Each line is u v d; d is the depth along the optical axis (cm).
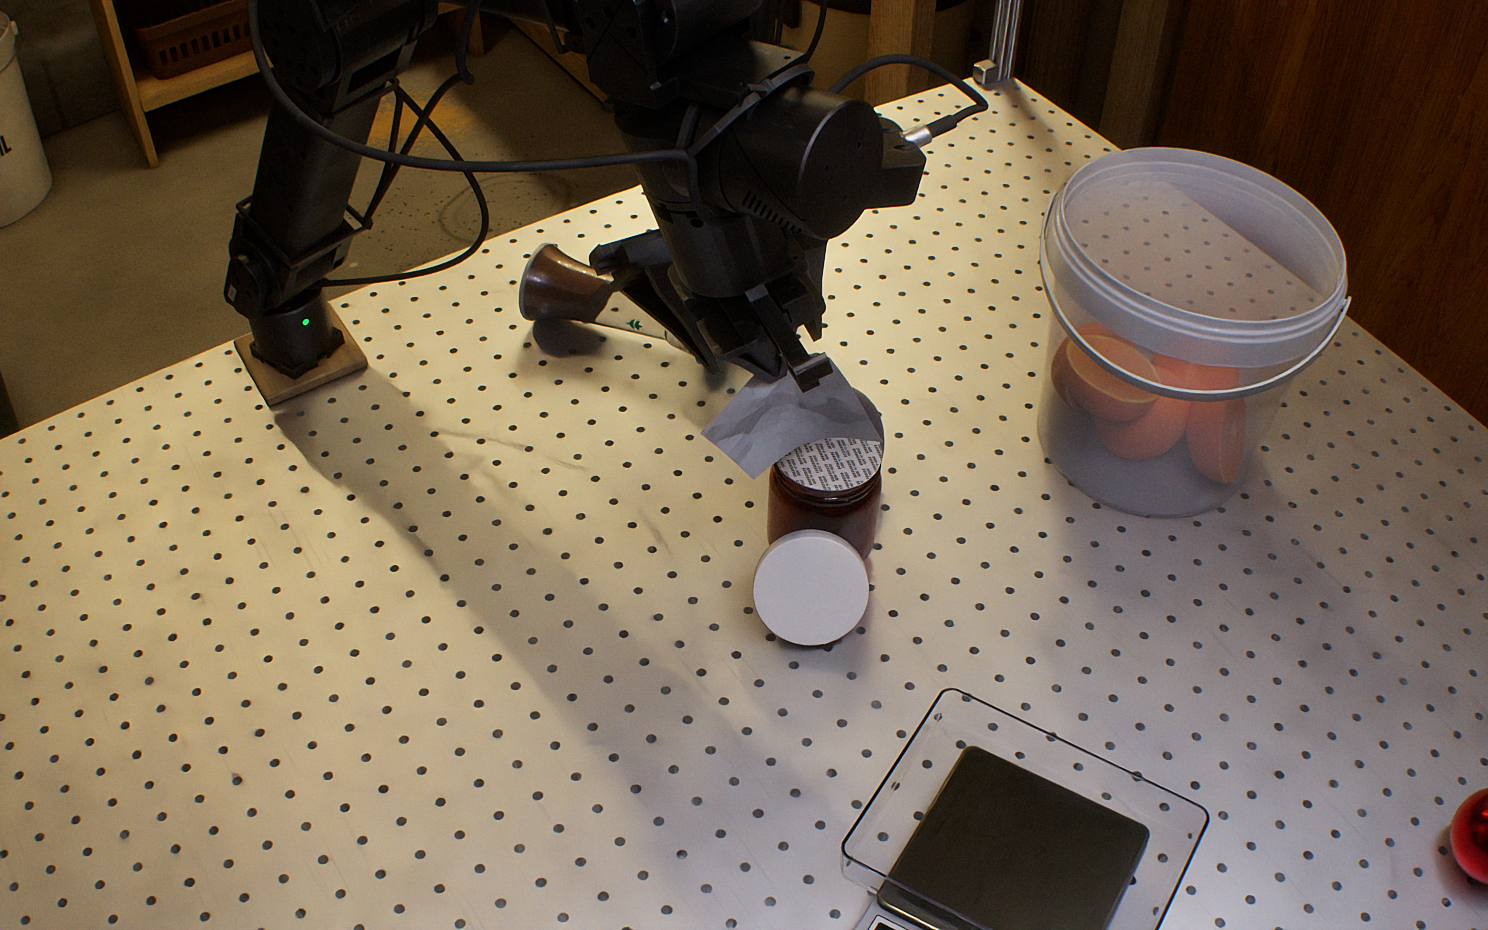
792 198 54.8
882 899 72.2
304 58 69.9
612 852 77.3
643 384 102.0
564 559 91.2
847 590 84.1
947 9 201.7
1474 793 73.4
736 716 83.1
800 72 55.0
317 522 93.6
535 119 263.0
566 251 112.6
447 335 106.0
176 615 88.5
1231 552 90.9
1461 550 90.8
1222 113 178.5
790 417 79.3
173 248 239.2
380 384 102.6
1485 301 157.4
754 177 55.6
